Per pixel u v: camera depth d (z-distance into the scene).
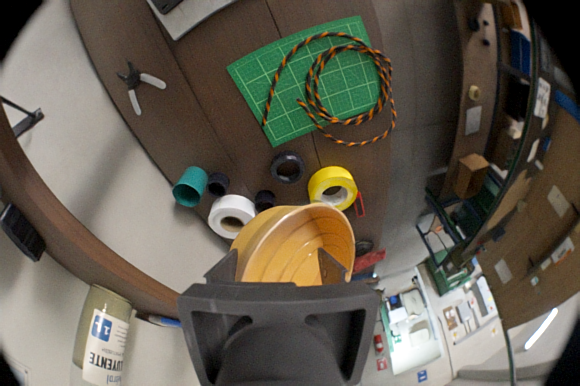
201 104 0.349
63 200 0.181
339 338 0.088
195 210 0.619
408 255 2.793
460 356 1.569
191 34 0.233
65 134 0.179
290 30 0.249
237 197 0.542
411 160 1.415
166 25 0.196
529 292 0.457
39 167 0.124
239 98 0.350
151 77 0.275
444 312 2.326
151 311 0.248
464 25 0.357
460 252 1.202
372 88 0.328
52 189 0.156
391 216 1.971
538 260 0.420
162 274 0.401
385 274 3.312
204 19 0.211
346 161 0.475
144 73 0.267
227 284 0.100
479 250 1.321
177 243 0.491
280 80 0.324
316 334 0.073
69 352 0.095
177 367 0.309
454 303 2.331
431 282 2.863
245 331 0.073
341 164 0.482
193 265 0.532
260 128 0.404
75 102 0.190
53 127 0.145
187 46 0.250
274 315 0.074
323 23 0.235
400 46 0.750
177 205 0.532
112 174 0.312
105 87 0.270
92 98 0.237
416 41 0.692
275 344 0.059
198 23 0.215
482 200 1.249
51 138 0.145
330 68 0.304
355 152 0.455
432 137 1.228
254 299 0.076
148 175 0.431
